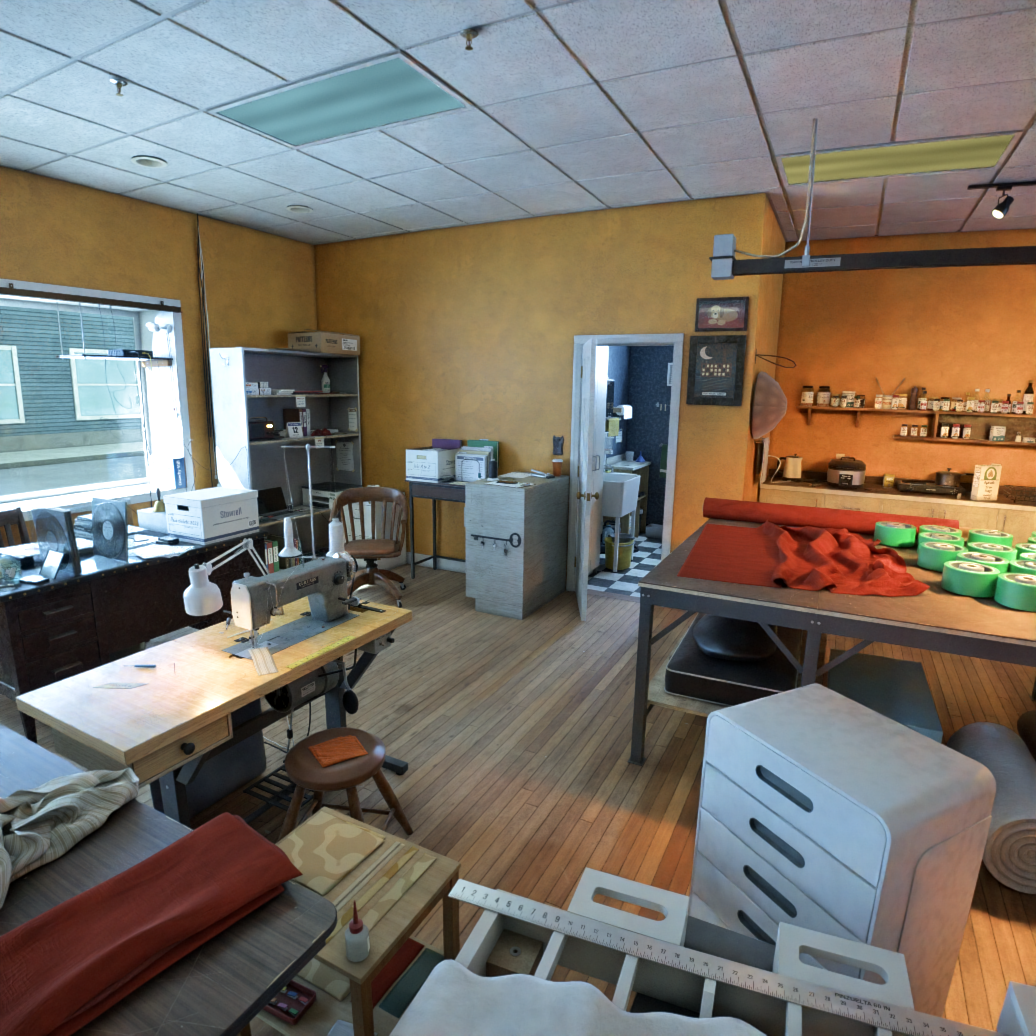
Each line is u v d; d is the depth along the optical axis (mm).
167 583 3446
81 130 3194
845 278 5351
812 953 1133
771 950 1250
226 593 3797
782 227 5032
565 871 2211
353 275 5831
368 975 1285
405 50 2461
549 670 3833
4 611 2734
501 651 4100
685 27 2259
